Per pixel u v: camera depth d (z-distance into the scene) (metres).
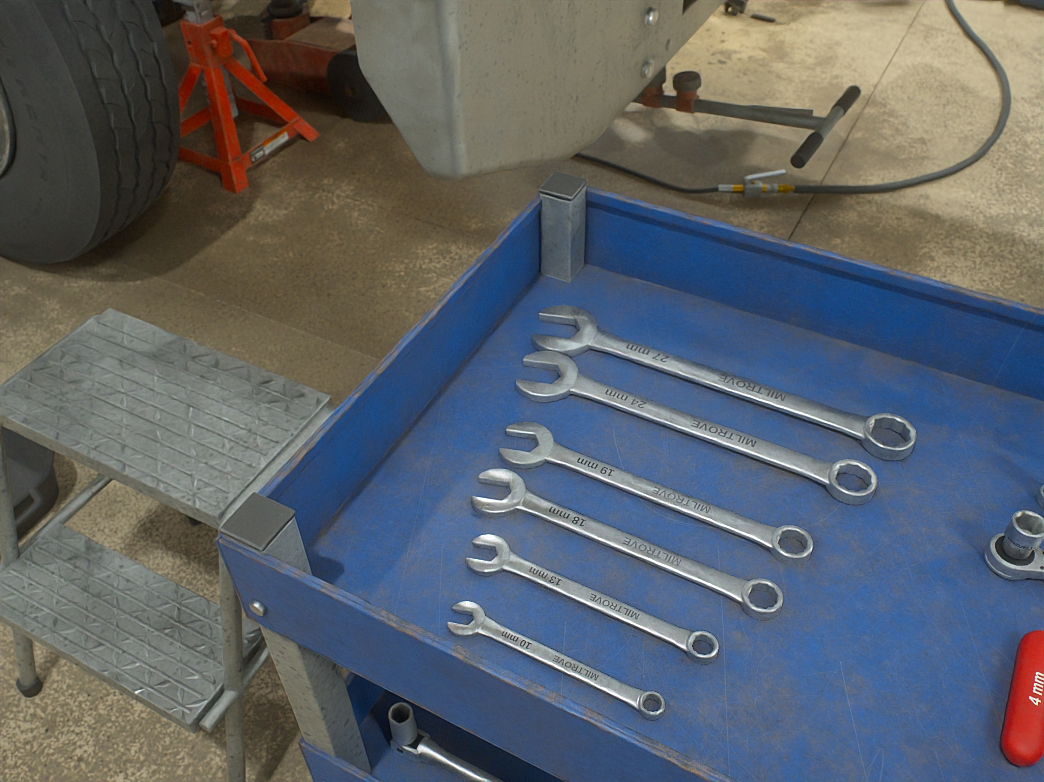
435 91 1.198
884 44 3.013
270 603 0.608
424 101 1.216
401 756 0.855
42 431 1.179
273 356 2.016
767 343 0.830
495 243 0.799
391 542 0.685
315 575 0.666
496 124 1.304
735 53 2.988
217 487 1.108
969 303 0.745
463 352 0.814
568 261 0.880
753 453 0.729
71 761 1.394
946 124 2.652
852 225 2.316
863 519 0.692
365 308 2.125
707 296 0.870
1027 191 2.407
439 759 0.836
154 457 1.143
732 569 0.663
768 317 0.852
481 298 0.811
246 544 0.573
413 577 0.663
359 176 2.516
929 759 0.565
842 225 2.317
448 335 0.777
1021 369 0.764
